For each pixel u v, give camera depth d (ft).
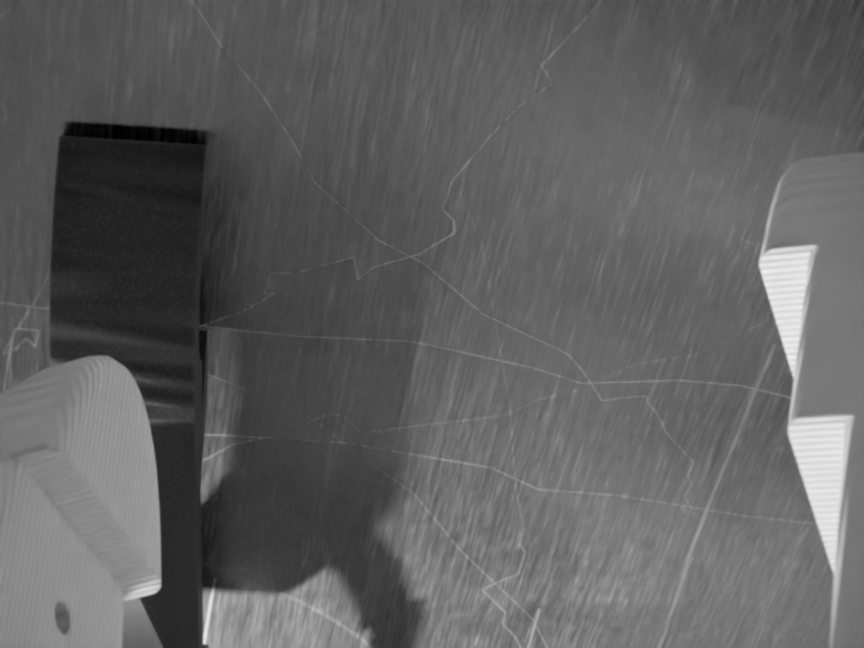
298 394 0.553
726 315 0.530
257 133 0.491
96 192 0.486
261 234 0.513
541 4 0.464
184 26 0.470
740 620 0.617
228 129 0.490
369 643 0.628
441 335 0.537
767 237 0.246
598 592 0.609
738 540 0.591
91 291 0.488
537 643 0.626
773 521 0.585
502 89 0.481
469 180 0.500
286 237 0.514
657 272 0.520
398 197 0.504
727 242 0.513
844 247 0.238
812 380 0.220
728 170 0.497
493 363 0.543
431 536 0.592
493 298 0.527
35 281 0.526
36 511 0.267
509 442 0.564
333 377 0.548
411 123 0.488
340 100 0.484
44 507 0.270
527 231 0.511
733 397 0.551
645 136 0.490
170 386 0.498
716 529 0.588
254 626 0.623
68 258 0.486
